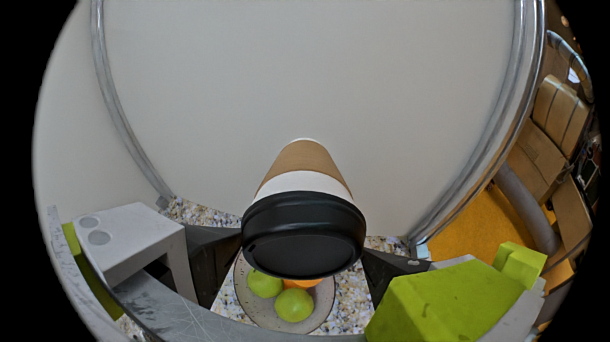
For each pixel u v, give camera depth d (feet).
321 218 0.187
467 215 3.701
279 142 0.752
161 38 0.412
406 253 1.121
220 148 0.840
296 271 0.250
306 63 0.506
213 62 0.519
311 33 0.435
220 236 0.185
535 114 2.444
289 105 0.622
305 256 0.221
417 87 0.489
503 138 0.384
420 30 0.356
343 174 0.829
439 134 0.588
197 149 0.882
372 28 0.394
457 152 0.623
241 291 0.668
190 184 1.224
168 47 0.452
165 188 1.391
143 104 0.686
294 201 0.199
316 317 0.631
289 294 0.684
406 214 1.009
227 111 0.673
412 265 0.166
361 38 0.423
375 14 0.360
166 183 1.389
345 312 0.812
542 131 2.179
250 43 0.468
